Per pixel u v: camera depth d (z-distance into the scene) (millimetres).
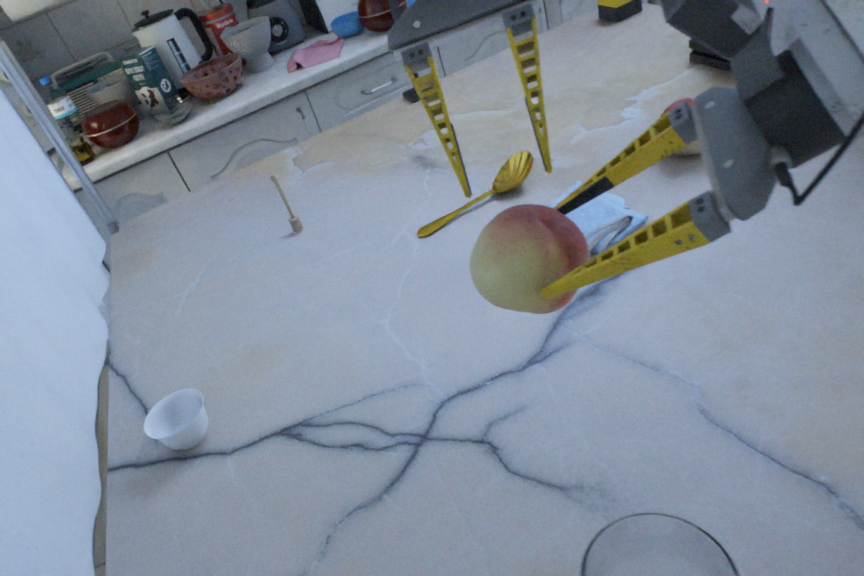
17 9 1675
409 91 1451
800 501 507
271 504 665
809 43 316
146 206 1738
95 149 1746
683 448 573
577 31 1459
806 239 728
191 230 1253
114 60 1934
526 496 583
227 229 1207
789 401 577
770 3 960
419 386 733
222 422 787
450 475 626
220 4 2037
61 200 1192
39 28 1952
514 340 744
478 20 486
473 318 796
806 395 577
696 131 408
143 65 1682
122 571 657
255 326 928
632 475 568
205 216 1284
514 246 435
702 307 696
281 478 689
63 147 1261
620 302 740
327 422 733
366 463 669
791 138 342
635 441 593
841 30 306
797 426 557
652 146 435
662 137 429
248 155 1769
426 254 938
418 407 708
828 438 540
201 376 874
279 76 1756
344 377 784
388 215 1062
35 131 1789
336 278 961
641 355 670
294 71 1749
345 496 645
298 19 1949
